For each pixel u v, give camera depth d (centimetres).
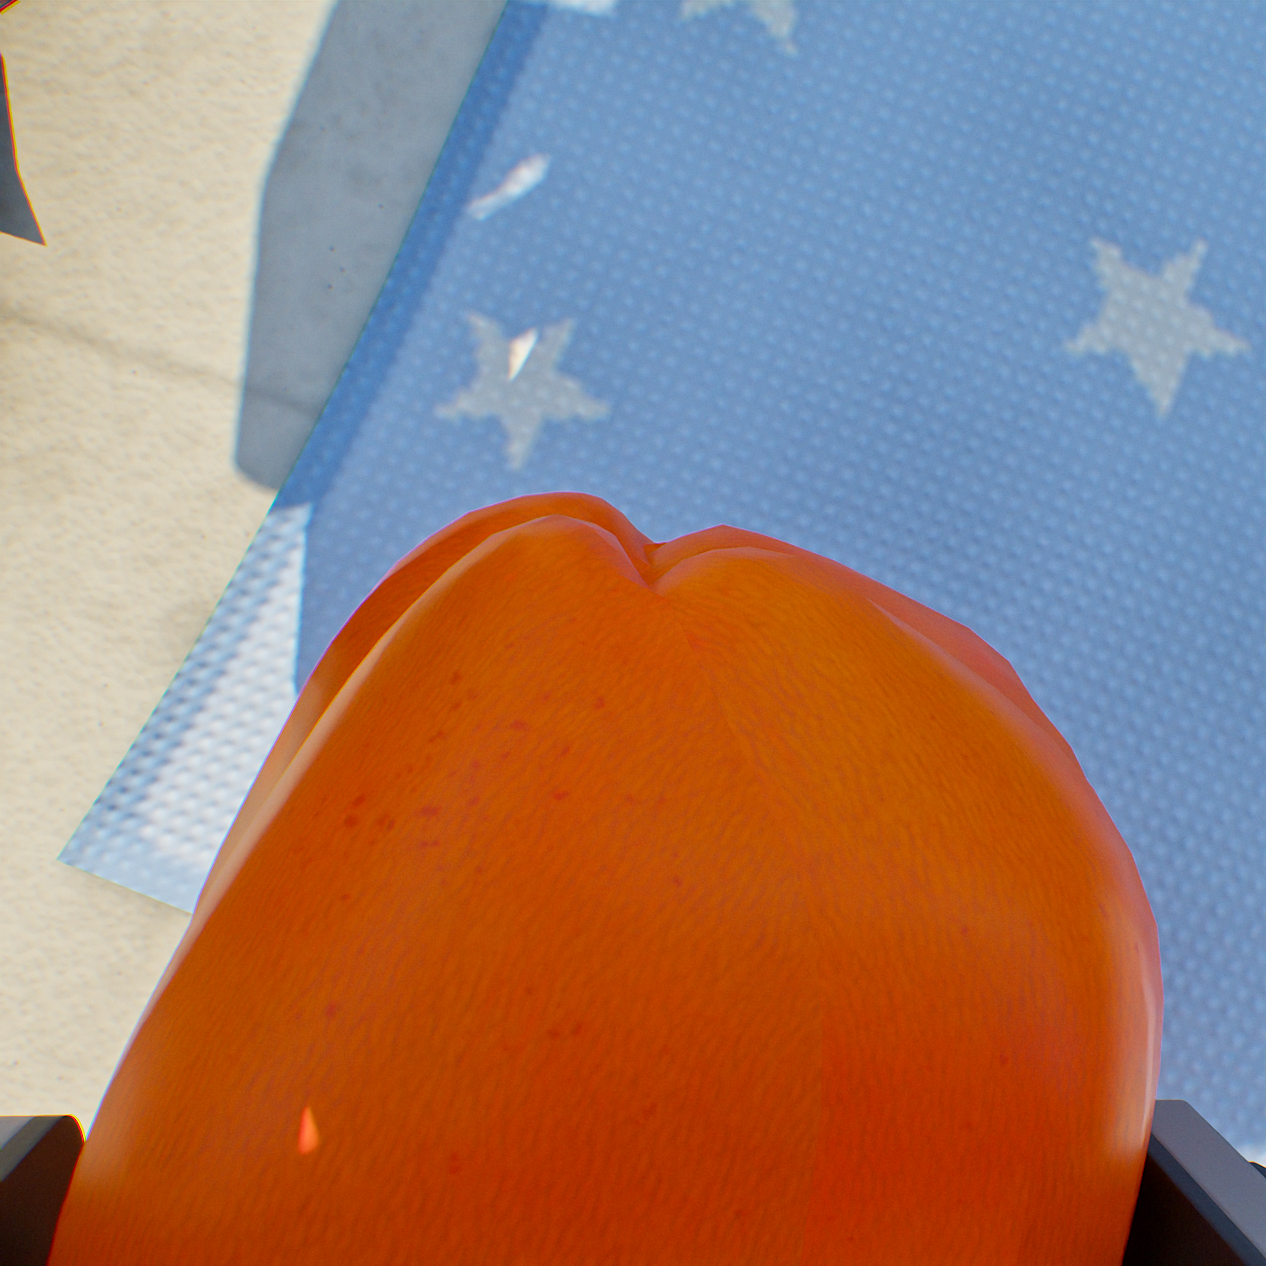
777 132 15.3
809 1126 7.8
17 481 15.0
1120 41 15.5
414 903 7.4
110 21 15.3
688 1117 7.5
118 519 15.0
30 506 15.0
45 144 15.2
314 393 15.1
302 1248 7.2
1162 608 15.2
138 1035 7.9
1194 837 15.1
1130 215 15.4
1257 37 15.6
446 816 7.6
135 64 15.2
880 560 15.1
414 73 15.3
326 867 7.7
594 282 15.2
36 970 14.7
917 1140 7.9
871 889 7.9
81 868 14.6
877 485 15.2
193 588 15.0
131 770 14.7
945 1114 7.9
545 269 15.1
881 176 15.3
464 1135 7.2
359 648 9.8
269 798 8.8
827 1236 7.9
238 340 15.1
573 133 15.2
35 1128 9.0
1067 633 15.1
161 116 15.2
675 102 15.3
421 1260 7.2
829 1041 7.8
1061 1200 8.2
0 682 14.8
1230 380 15.4
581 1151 7.3
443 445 15.0
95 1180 7.7
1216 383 15.3
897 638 8.9
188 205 15.2
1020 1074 8.0
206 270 15.2
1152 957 9.3
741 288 15.2
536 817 7.6
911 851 8.0
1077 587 15.2
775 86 15.3
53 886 14.8
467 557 8.9
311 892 7.7
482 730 7.8
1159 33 15.5
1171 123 15.5
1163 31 15.5
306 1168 7.2
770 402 15.2
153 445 15.0
